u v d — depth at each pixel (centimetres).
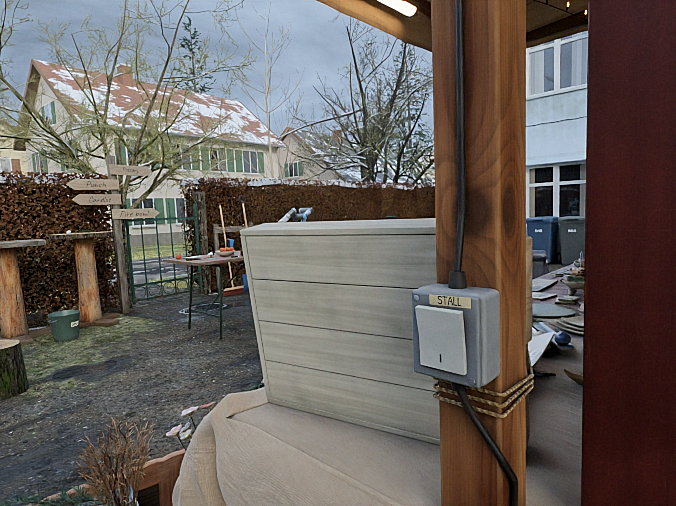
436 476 55.3
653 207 38.2
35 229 515.0
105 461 79.1
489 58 37.2
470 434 42.2
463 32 38.0
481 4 37.2
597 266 41.7
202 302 590.0
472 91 38.5
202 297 626.5
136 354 375.2
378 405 66.1
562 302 144.4
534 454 59.3
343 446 63.2
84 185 505.5
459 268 39.3
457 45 38.2
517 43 39.4
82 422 252.5
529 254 46.9
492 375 37.8
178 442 225.3
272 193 747.9
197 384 302.2
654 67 37.1
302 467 61.0
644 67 37.6
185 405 269.3
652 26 36.9
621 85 38.9
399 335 61.2
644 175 38.4
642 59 37.6
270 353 75.6
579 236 758.4
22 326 436.3
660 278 38.4
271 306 72.7
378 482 54.6
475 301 35.8
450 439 43.9
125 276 540.6
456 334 36.5
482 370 36.9
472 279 40.4
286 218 497.7
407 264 58.0
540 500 50.1
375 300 61.9
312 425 69.9
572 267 220.7
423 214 1117.4
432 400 61.0
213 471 76.5
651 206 38.3
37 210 501.8
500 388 39.8
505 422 40.8
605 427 42.7
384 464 58.4
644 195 38.6
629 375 40.8
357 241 61.1
